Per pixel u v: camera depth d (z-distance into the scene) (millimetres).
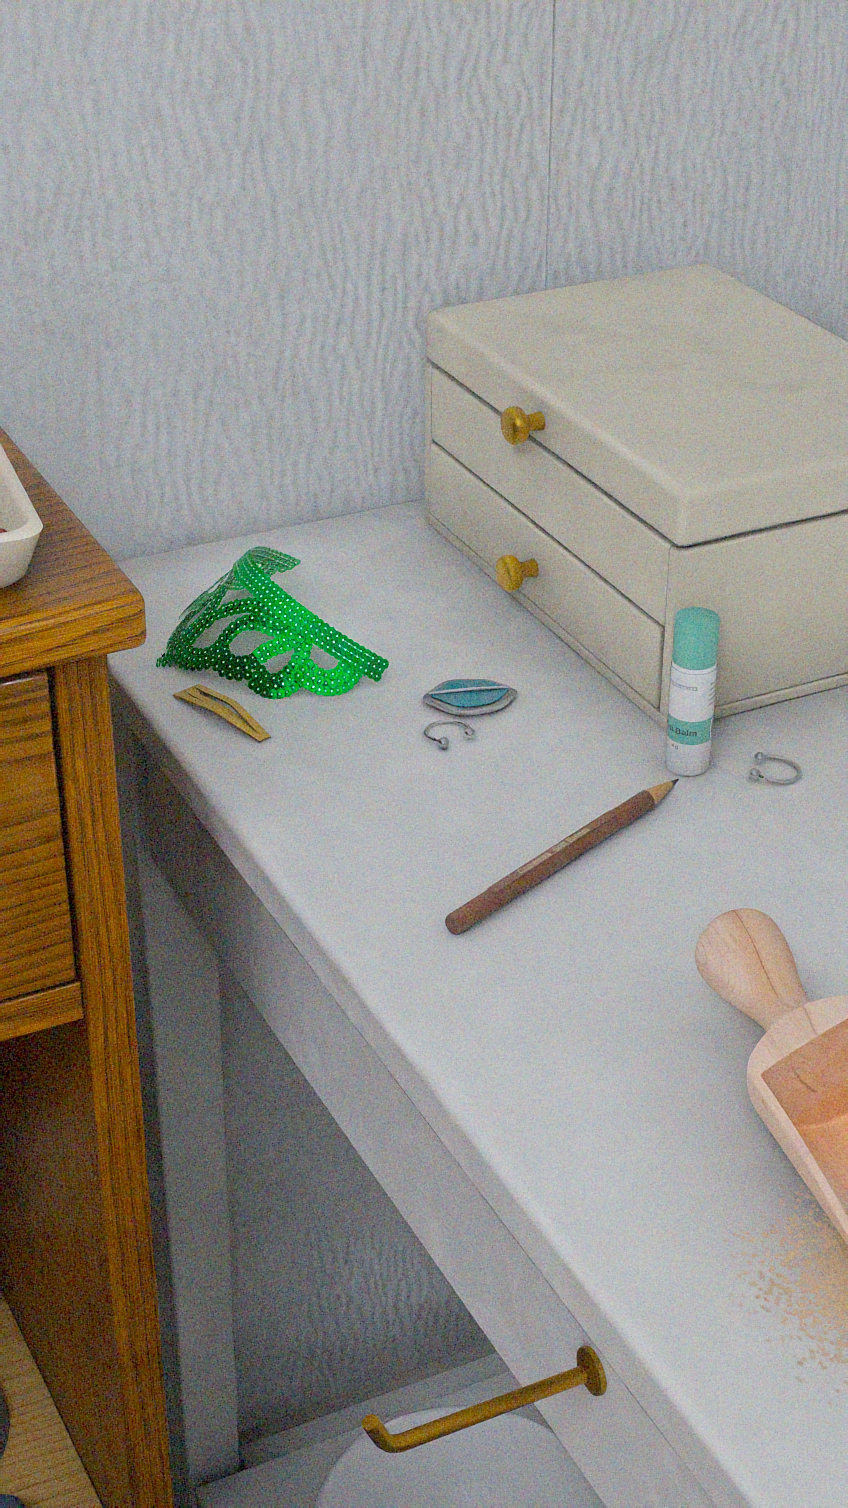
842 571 920
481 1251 794
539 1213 681
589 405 937
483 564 1038
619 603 928
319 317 1051
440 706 930
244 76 980
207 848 981
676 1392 621
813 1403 617
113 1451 939
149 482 1051
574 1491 1217
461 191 1053
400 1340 1407
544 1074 735
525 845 849
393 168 1032
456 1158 727
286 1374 1375
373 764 898
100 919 785
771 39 1089
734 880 830
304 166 1012
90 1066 815
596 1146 706
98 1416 951
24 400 1005
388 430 1096
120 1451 926
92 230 982
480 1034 753
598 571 940
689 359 981
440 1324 1417
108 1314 885
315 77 995
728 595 899
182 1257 1200
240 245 1016
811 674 940
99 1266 880
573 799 876
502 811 869
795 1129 670
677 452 897
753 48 1087
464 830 857
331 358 1063
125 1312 877
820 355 985
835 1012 695
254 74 982
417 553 1057
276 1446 1327
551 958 789
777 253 1150
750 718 929
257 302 1033
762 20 1082
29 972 783
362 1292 1371
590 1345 726
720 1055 744
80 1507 987
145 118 969
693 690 870
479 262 1075
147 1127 1174
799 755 905
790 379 962
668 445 903
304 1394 1391
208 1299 1223
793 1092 700
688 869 836
